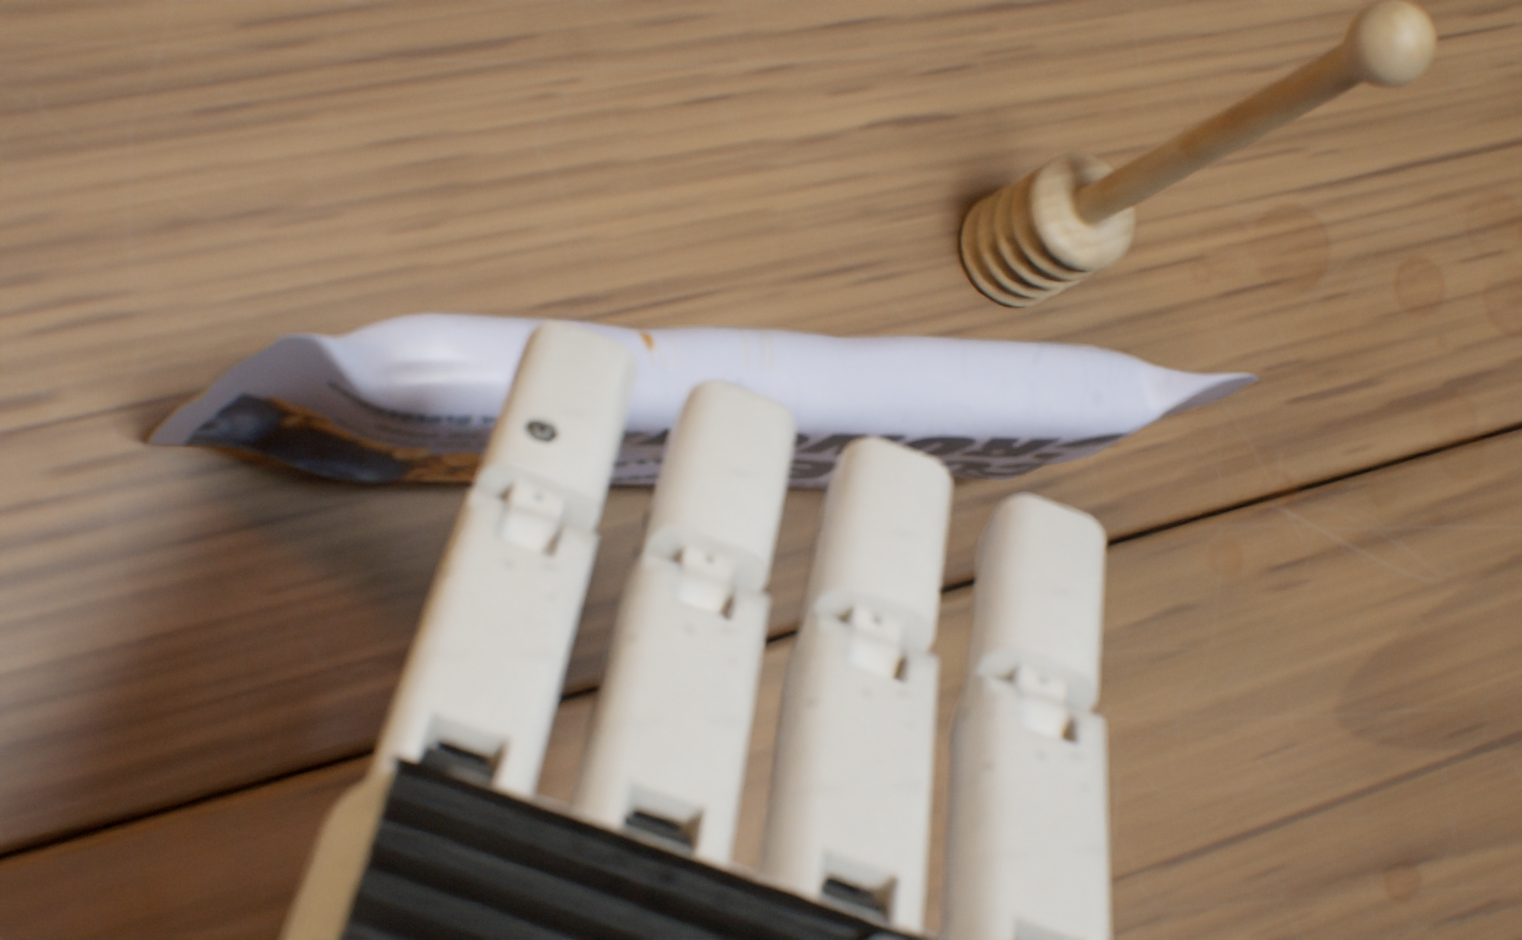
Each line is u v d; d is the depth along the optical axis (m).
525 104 0.423
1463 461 0.495
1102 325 0.465
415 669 0.253
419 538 0.400
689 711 0.261
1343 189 0.497
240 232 0.397
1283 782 0.461
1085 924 0.257
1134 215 0.441
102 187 0.389
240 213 0.398
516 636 0.261
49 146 0.387
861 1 0.457
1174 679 0.456
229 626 0.384
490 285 0.414
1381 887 0.466
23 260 0.382
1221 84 0.489
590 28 0.432
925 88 0.459
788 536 0.428
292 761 0.384
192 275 0.393
